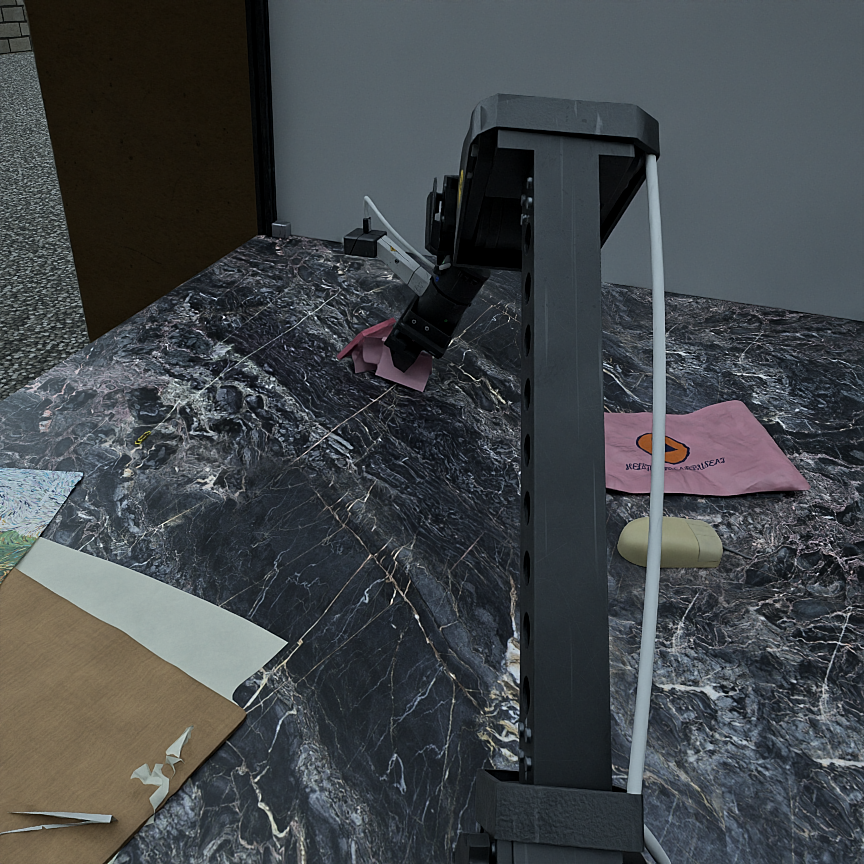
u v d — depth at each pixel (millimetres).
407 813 497
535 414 334
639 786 286
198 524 730
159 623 620
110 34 1538
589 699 308
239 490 780
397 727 552
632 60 1192
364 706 566
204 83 1539
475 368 1053
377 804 501
